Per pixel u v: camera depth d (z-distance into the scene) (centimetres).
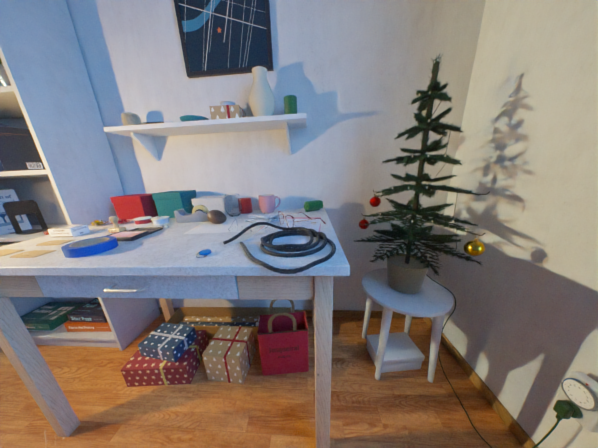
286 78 91.8
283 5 83.8
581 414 48.6
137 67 94.9
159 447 70.5
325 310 47.9
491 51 76.7
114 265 45.7
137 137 94.2
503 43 72.0
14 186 115.4
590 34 49.9
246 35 86.7
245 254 48.7
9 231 103.7
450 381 87.9
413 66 86.9
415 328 117.7
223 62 90.4
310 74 90.6
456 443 68.2
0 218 100.8
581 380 48.8
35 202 106.5
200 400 84.7
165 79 95.6
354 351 104.5
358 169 101.6
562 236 56.1
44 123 79.8
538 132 61.5
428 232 81.5
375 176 102.1
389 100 91.4
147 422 77.9
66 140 87.0
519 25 66.5
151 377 89.9
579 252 52.7
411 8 81.0
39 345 117.3
